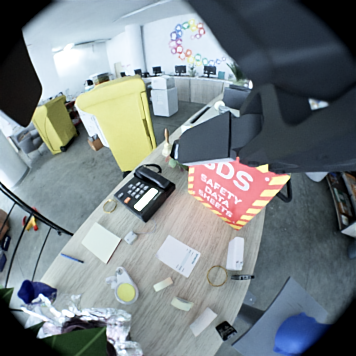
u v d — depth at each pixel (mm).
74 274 310
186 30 4229
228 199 364
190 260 366
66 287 270
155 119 3316
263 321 221
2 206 1422
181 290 304
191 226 446
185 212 485
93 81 4054
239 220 377
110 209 500
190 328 222
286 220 1293
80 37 3572
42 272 858
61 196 1674
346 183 1359
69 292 260
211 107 730
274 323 203
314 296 592
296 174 1796
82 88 6728
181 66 3517
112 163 2147
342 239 887
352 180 974
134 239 404
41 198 1638
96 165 2139
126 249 392
